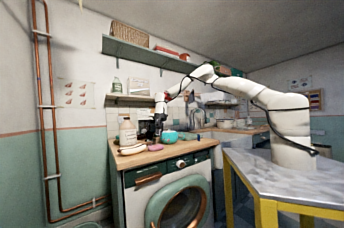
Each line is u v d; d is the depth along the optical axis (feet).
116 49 2.936
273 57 5.808
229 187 1.892
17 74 1.868
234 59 5.871
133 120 3.479
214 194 2.533
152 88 3.901
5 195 1.488
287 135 1.134
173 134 2.208
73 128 2.717
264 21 3.543
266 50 5.151
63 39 2.663
